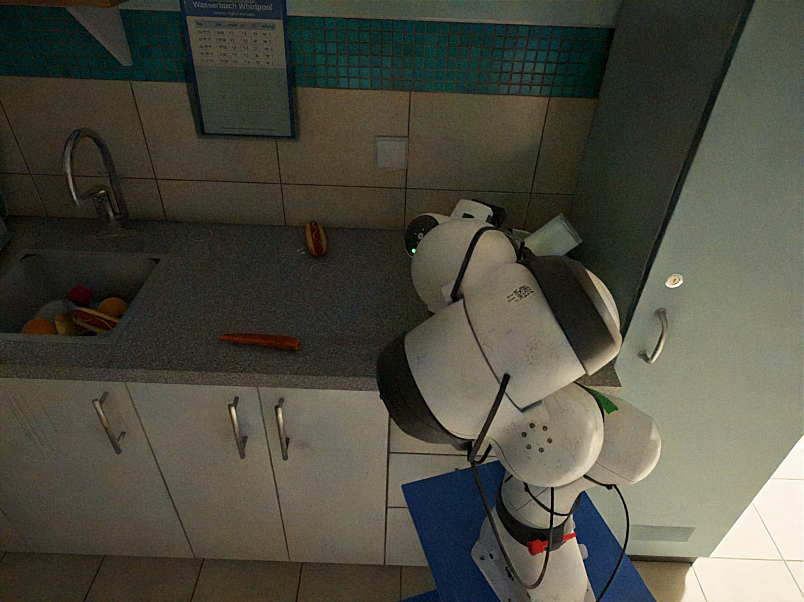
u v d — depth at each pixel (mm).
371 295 1256
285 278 1299
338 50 1224
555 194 1432
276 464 1261
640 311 1036
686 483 1374
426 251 517
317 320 1179
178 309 1194
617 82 1156
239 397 1121
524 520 833
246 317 1180
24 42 1228
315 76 1260
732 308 1027
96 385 1108
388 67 1245
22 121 1339
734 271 975
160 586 1578
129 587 1573
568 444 471
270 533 1451
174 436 1205
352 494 1330
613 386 1051
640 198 1024
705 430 1246
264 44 1209
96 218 1493
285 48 1213
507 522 857
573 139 1339
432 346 455
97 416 1168
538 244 1215
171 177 1423
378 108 1302
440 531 973
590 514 1009
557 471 474
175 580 1593
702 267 971
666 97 937
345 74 1255
